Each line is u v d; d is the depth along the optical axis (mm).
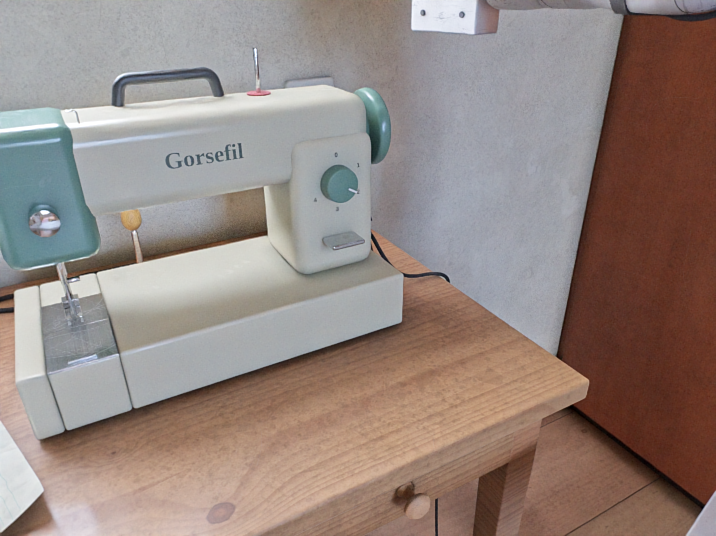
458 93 1028
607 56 1178
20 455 492
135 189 508
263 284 626
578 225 1367
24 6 664
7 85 687
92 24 705
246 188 567
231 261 677
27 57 686
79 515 445
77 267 818
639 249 1244
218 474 481
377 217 1053
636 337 1306
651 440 1336
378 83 938
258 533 432
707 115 1049
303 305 593
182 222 869
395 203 1060
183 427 532
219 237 910
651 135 1157
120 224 823
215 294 607
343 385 585
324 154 580
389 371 606
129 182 503
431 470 513
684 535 1264
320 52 866
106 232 818
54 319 563
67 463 493
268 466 489
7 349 645
